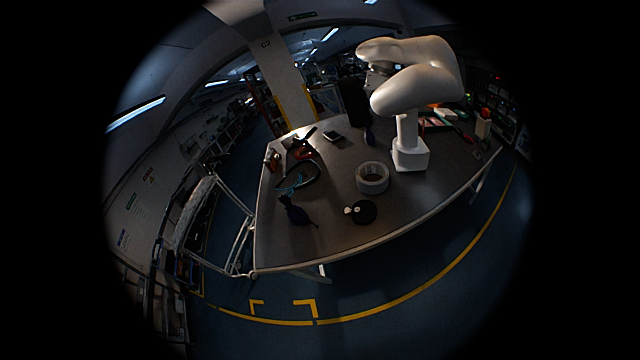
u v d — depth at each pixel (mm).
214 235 1833
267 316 855
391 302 701
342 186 506
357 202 420
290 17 664
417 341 271
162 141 1537
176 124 1986
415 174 427
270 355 453
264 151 3053
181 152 2361
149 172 1133
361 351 415
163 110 943
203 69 916
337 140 697
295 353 494
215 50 740
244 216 1874
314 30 2077
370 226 378
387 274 891
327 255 364
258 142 3667
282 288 1068
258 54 1144
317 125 925
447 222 896
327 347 528
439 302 454
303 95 1859
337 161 603
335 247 372
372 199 432
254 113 7667
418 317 468
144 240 673
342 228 404
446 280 560
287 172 650
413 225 332
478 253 462
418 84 126
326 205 476
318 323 748
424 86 119
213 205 2439
